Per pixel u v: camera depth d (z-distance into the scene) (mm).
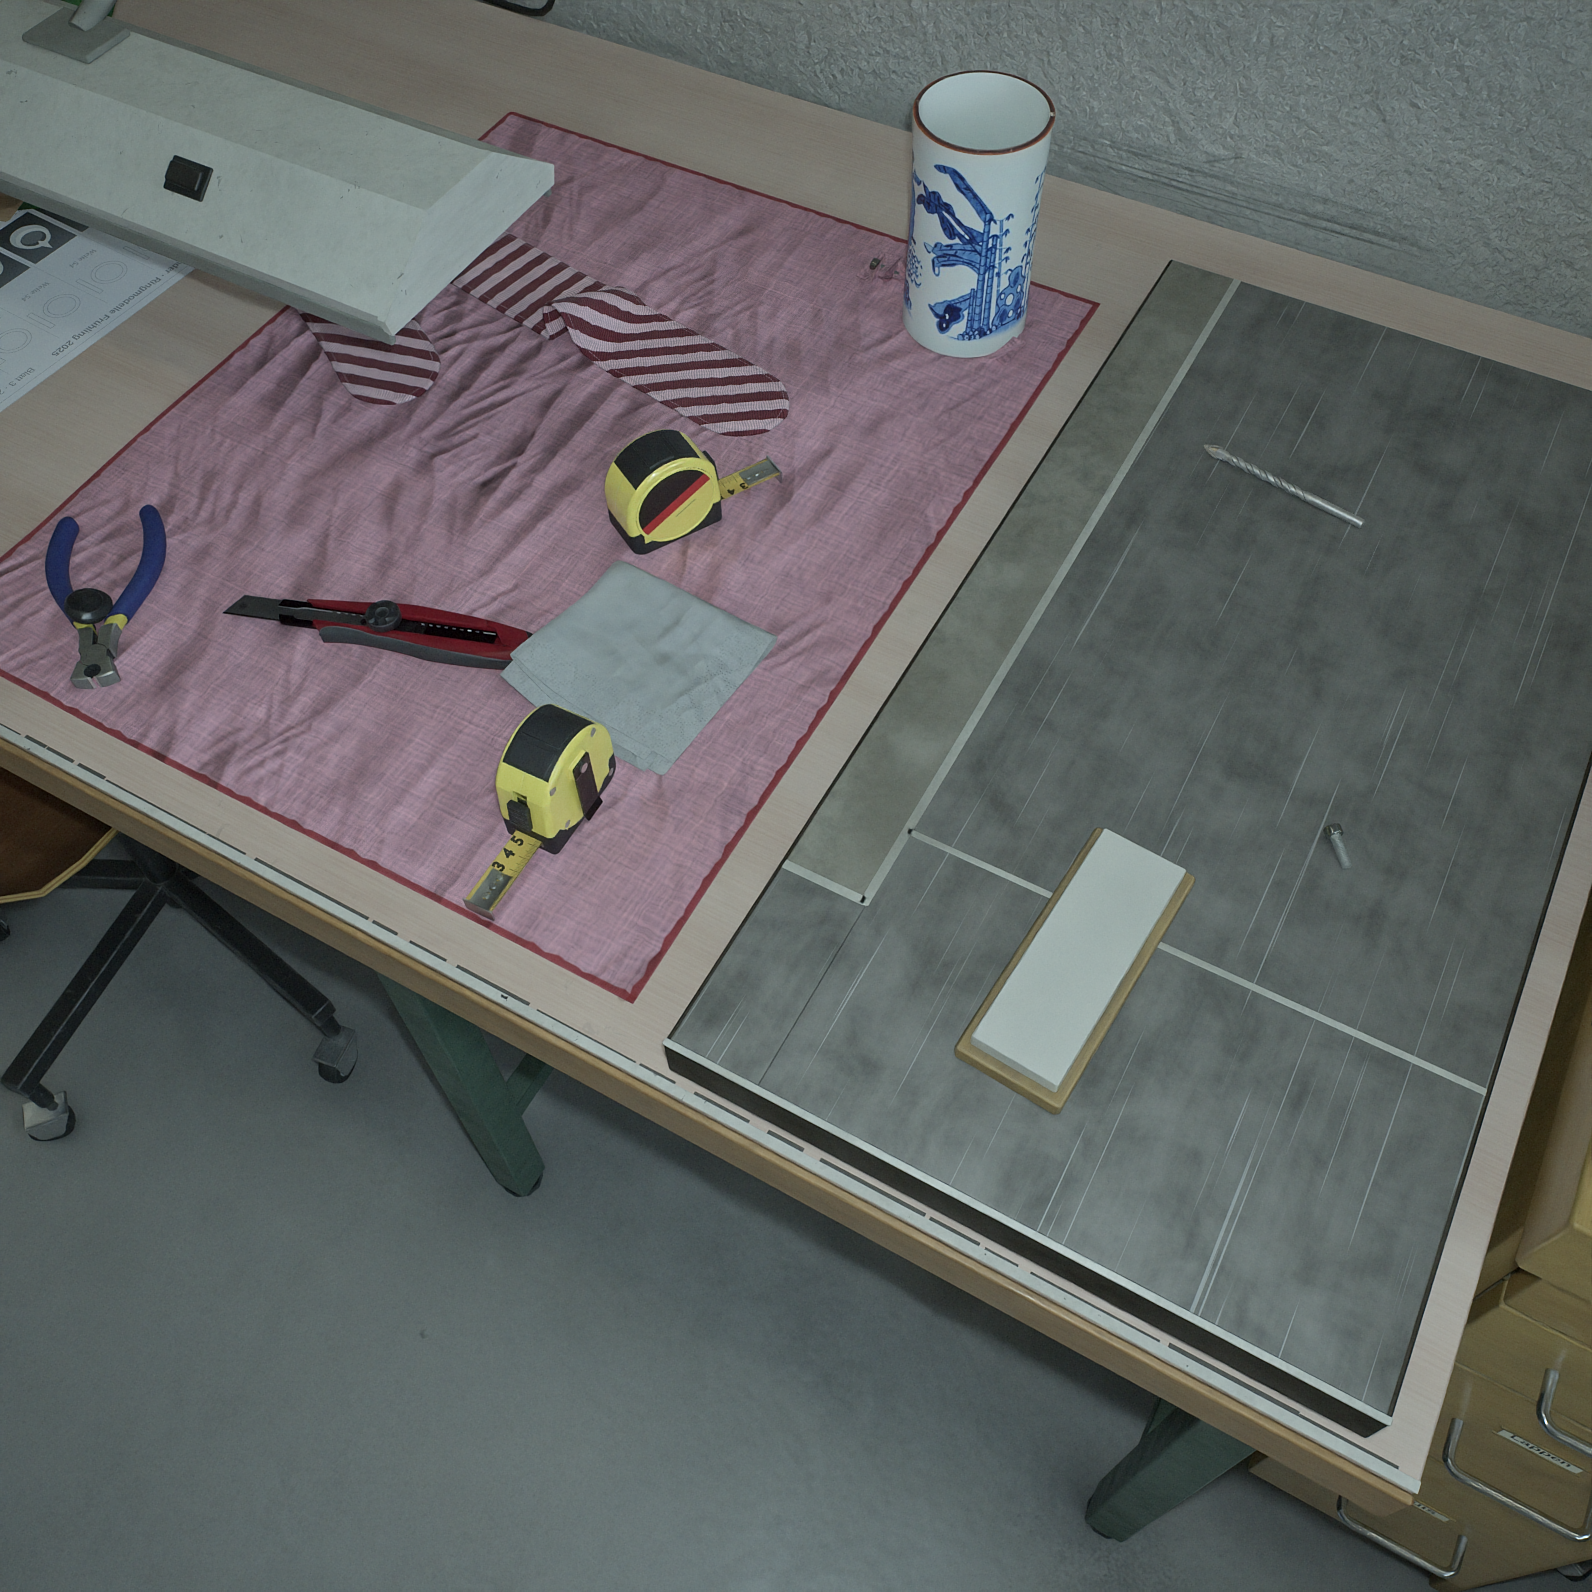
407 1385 1434
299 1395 1430
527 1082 1428
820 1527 1359
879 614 984
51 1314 1476
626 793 906
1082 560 950
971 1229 754
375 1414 1419
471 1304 1476
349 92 1341
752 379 1111
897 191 1246
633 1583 1336
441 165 889
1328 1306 687
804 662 962
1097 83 1239
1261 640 911
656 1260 1498
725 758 920
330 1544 1357
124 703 951
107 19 1025
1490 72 1081
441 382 1119
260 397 1112
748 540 1023
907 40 1297
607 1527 1362
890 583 999
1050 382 1111
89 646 961
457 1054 1224
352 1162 1560
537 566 1012
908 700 888
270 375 1126
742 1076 755
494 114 1318
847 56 1340
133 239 944
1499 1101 789
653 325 1147
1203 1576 1333
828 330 1146
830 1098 747
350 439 1085
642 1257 1500
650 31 1427
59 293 1185
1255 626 917
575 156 1279
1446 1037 761
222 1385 1436
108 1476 1392
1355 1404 663
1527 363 1115
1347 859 815
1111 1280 697
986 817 841
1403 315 1148
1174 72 1199
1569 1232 680
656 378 1113
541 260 1194
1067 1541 1350
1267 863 821
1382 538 957
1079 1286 726
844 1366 1438
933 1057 759
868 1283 1482
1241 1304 688
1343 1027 765
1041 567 947
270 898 884
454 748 927
